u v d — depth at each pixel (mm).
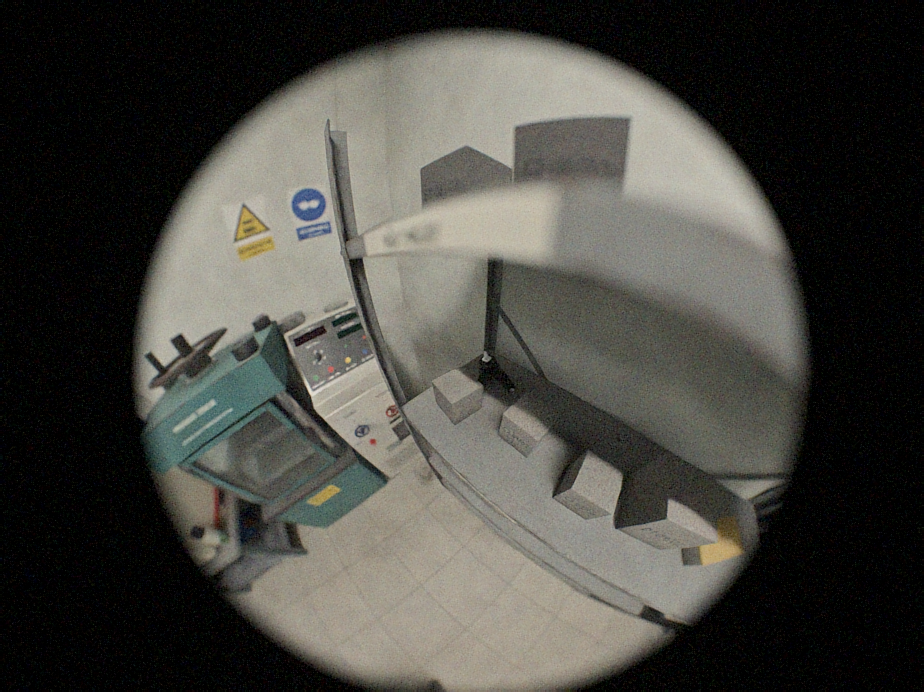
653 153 109
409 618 433
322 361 621
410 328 1273
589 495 230
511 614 473
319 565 557
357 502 930
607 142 51
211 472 220
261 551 312
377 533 844
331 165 115
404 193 613
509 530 544
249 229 303
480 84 159
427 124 324
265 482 451
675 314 247
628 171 166
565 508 288
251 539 403
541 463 377
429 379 1489
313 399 564
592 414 481
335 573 552
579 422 462
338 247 670
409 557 750
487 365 525
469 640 349
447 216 68
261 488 486
